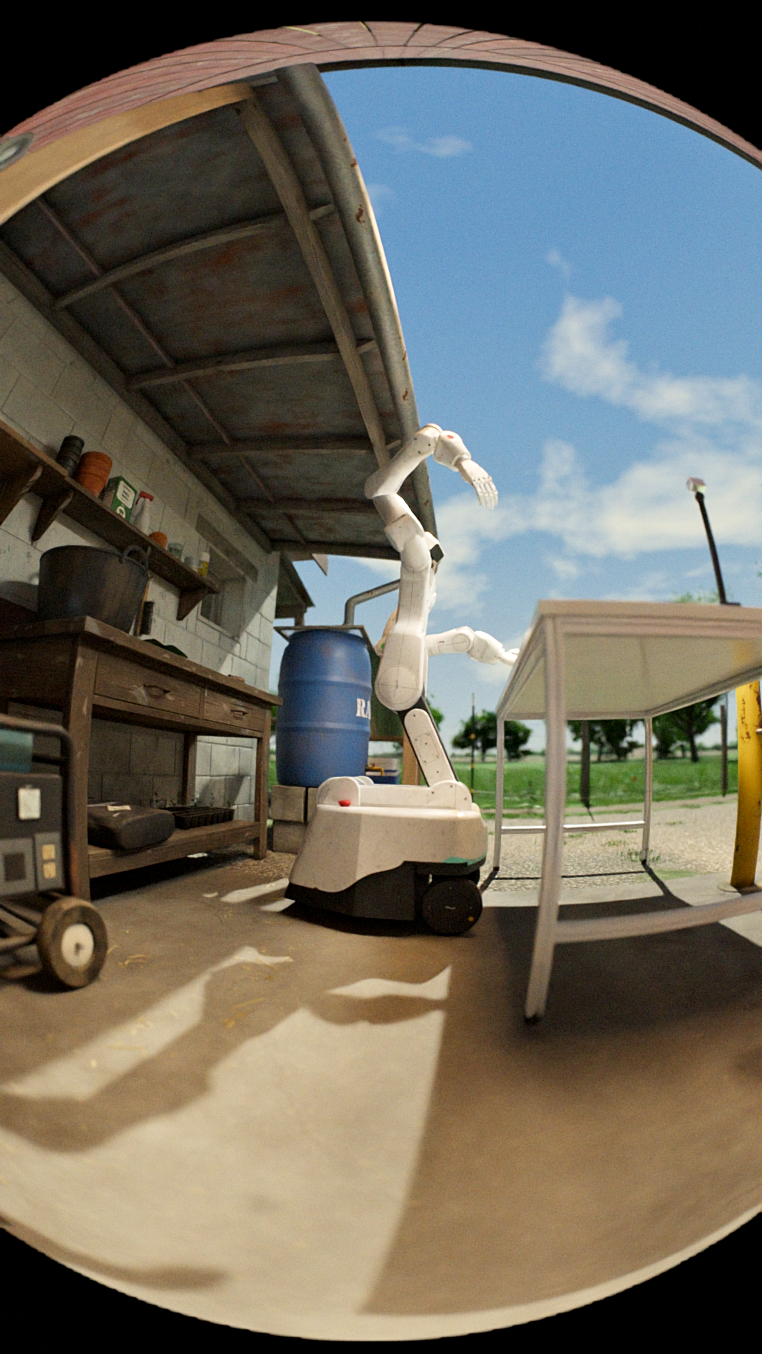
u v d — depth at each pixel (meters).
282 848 2.593
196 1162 0.292
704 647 0.959
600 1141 0.311
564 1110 0.410
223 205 0.819
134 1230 0.110
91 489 1.531
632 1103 0.375
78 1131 0.267
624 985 0.795
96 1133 0.280
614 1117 0.356
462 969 1.017
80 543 1.684
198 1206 0.203
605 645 1.009
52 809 0.783
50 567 1.240
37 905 1.064
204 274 1.149
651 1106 0.350
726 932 0.924
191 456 2.369
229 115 0.385
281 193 0.711
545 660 0.844
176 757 2.457
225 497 2.870
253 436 2.258
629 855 2.261
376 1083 0.540
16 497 1.069
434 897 1.298
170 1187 0.225
